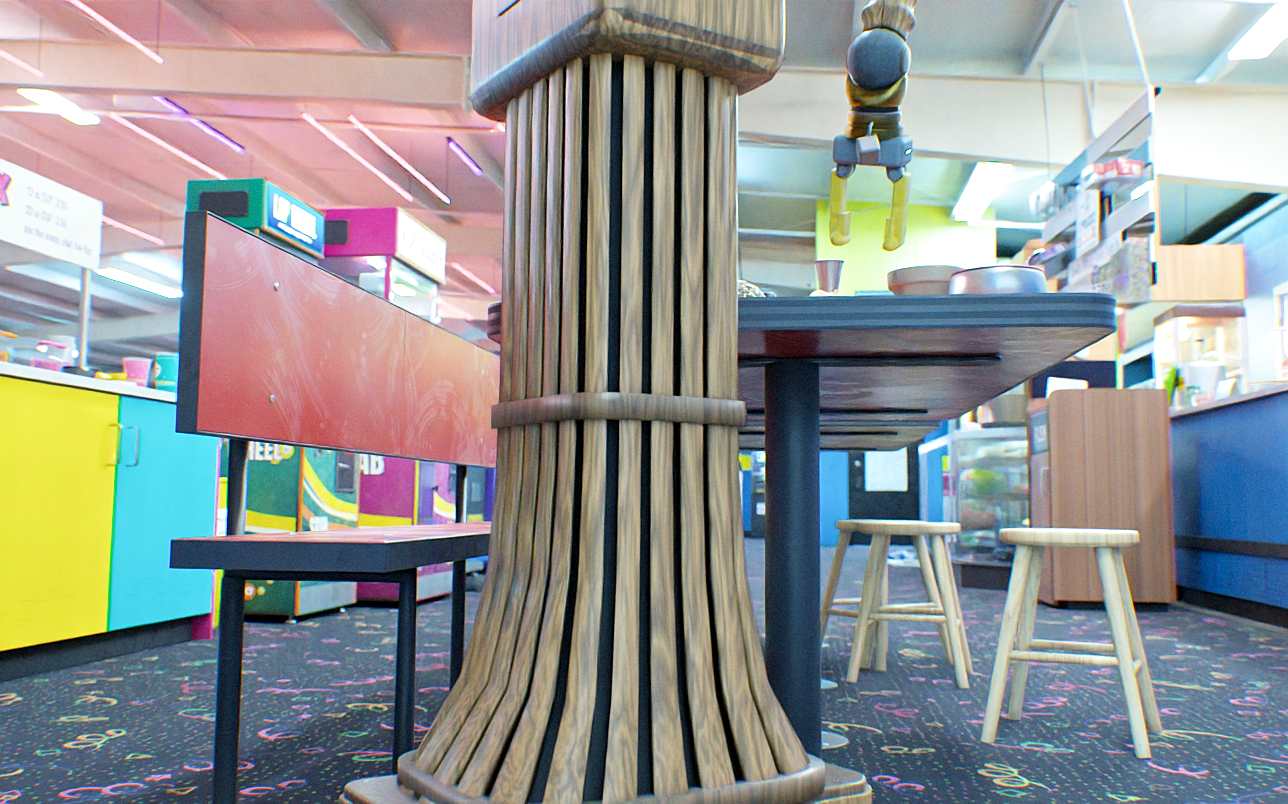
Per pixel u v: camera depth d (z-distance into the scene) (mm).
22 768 2158
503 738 1133
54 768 2161
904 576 8273
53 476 3297
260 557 1418
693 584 1188
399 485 5462
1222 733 2611
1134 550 5658
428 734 1254
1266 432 4945
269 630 4471
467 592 6431
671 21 1180
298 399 1740
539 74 1269
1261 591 5005
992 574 7035
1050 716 2801
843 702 2971
